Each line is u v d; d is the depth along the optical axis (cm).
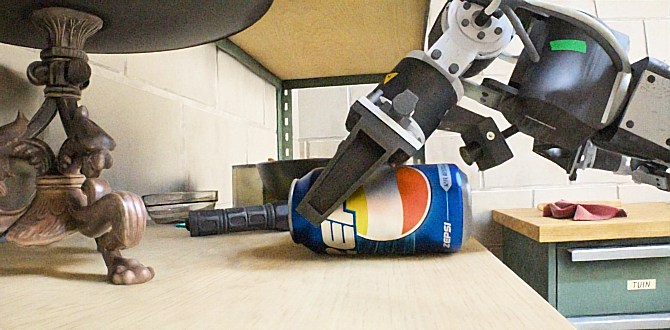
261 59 111.7
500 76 149.4
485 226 147.6
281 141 135.4
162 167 67.8
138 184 61.0
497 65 149.2
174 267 25.8
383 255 28.7
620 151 30.7
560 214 104.4
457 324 14.3
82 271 24.0
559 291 94.1
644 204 130.2
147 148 63.7
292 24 86.9
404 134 24.2
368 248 27.9
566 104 27.4
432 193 26.4
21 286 19.8
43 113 24.7
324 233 27.5
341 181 26.2
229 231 42.1
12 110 38.9
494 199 147.4
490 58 31.0
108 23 27.5
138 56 61.6
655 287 89.9
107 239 22.2
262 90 120.2
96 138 22.9
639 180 61.0
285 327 14.7
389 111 24.6
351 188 25.3
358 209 26.9
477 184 148.8
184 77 75.9
